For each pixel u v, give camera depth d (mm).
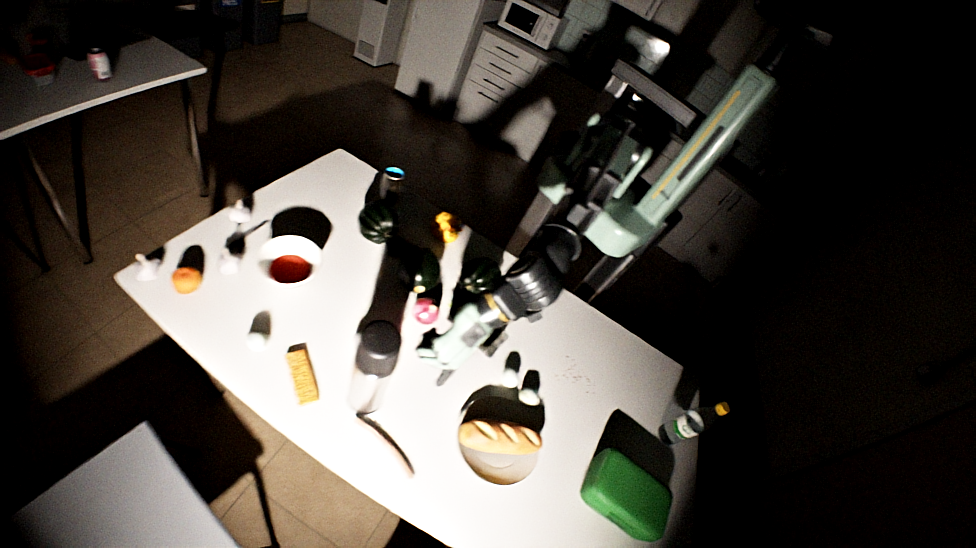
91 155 1581
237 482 1046
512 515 666
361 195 1103
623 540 697
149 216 1521
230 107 2271
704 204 2692
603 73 2857
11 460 756
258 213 913
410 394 762
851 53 1821
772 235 2562
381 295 898
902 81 1738
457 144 2986
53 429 871
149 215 1524
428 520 610
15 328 975
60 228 1280
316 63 3123
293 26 3563
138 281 669
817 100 2088
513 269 542
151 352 1177
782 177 2398
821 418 1645
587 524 699
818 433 1611
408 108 3113
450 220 1101
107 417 978
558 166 971
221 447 1093
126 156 1675
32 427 840
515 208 2672
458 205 2448
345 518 1108
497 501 675
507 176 2933
